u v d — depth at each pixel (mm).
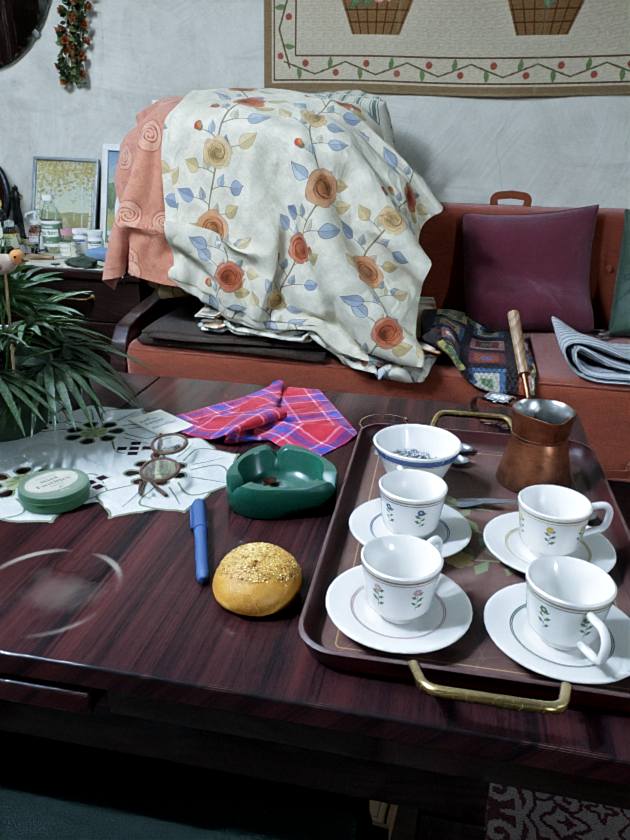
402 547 561
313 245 1540
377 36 2021
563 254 1912
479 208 2020
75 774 630
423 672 485
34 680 528
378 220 1552
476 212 2017
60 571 609
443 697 445
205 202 1607
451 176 2129
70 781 624
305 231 1549
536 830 1052
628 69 1934
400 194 1608
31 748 657
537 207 2013
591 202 2080
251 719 497
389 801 546
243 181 1556
